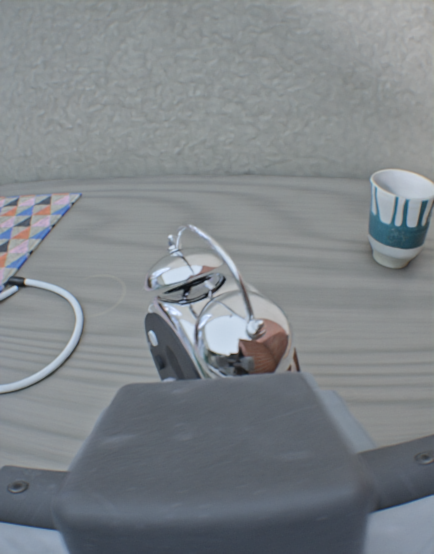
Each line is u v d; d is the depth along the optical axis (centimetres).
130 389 6.1
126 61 60.6
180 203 61.7
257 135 65.7
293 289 43.6
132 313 41.9
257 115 63.7
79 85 63.7
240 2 52.8
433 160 62.8
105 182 70.8
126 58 60.3
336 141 64.2
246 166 69.3
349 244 50.1
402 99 57.8
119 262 49.7
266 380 6.1
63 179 75.1
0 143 71.8
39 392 33.5
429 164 63.4
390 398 30.9
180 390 5.9
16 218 61.3
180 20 55.6
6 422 30.6
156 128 67.2
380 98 58.5
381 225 42.4
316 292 42.9
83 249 52.8
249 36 56.0
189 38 57.3
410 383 31.9
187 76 61.2
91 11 55.5
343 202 59.4
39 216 61.1
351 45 54.2
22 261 50.6
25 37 58.6
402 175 44.6
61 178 75.0
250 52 57.6
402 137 61.6
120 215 59.9
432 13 47.8
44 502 6.0
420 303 40.1
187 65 60.1
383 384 32.2
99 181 71.5
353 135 63.1
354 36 53.2
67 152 71.6
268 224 55.1
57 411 31.8
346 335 37.4
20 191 71.7
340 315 39.8
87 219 59.7
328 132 63.5
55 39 58.8
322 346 36.6
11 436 29.4
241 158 68.5
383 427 28.7
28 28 57.5
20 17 56.2
